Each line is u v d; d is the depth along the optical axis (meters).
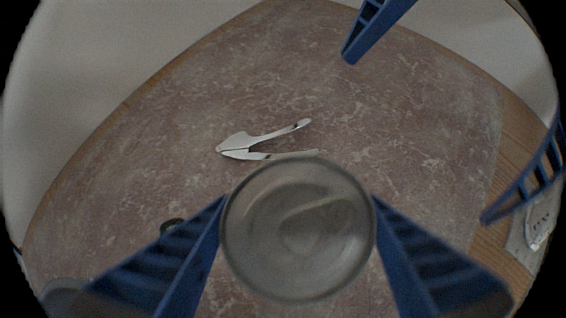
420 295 0.053
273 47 0.670
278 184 0.105
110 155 0.541
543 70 0.336
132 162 0.520
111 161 0.530
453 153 0.444
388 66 0.589
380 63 0.597
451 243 0.355
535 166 0.053
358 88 0.557
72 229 0.441
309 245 0.104
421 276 0.068
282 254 0.104
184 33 0.689
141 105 0.617
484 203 0.378
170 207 0.453
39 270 0.372
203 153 0.509
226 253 0.102
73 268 0.388
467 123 0.476
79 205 0.475
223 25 0.779
